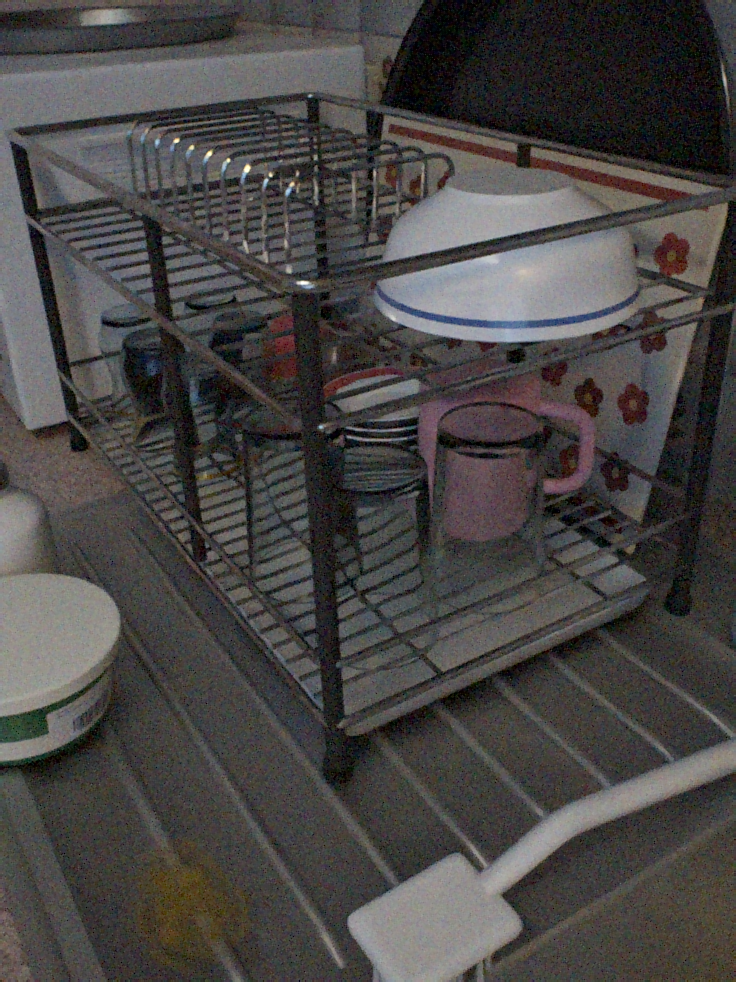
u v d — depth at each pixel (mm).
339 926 428
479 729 534
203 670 583
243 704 556
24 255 770
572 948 426
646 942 461
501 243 405
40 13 1093
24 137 674
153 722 544
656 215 446
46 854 457
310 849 465
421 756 517
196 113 722
